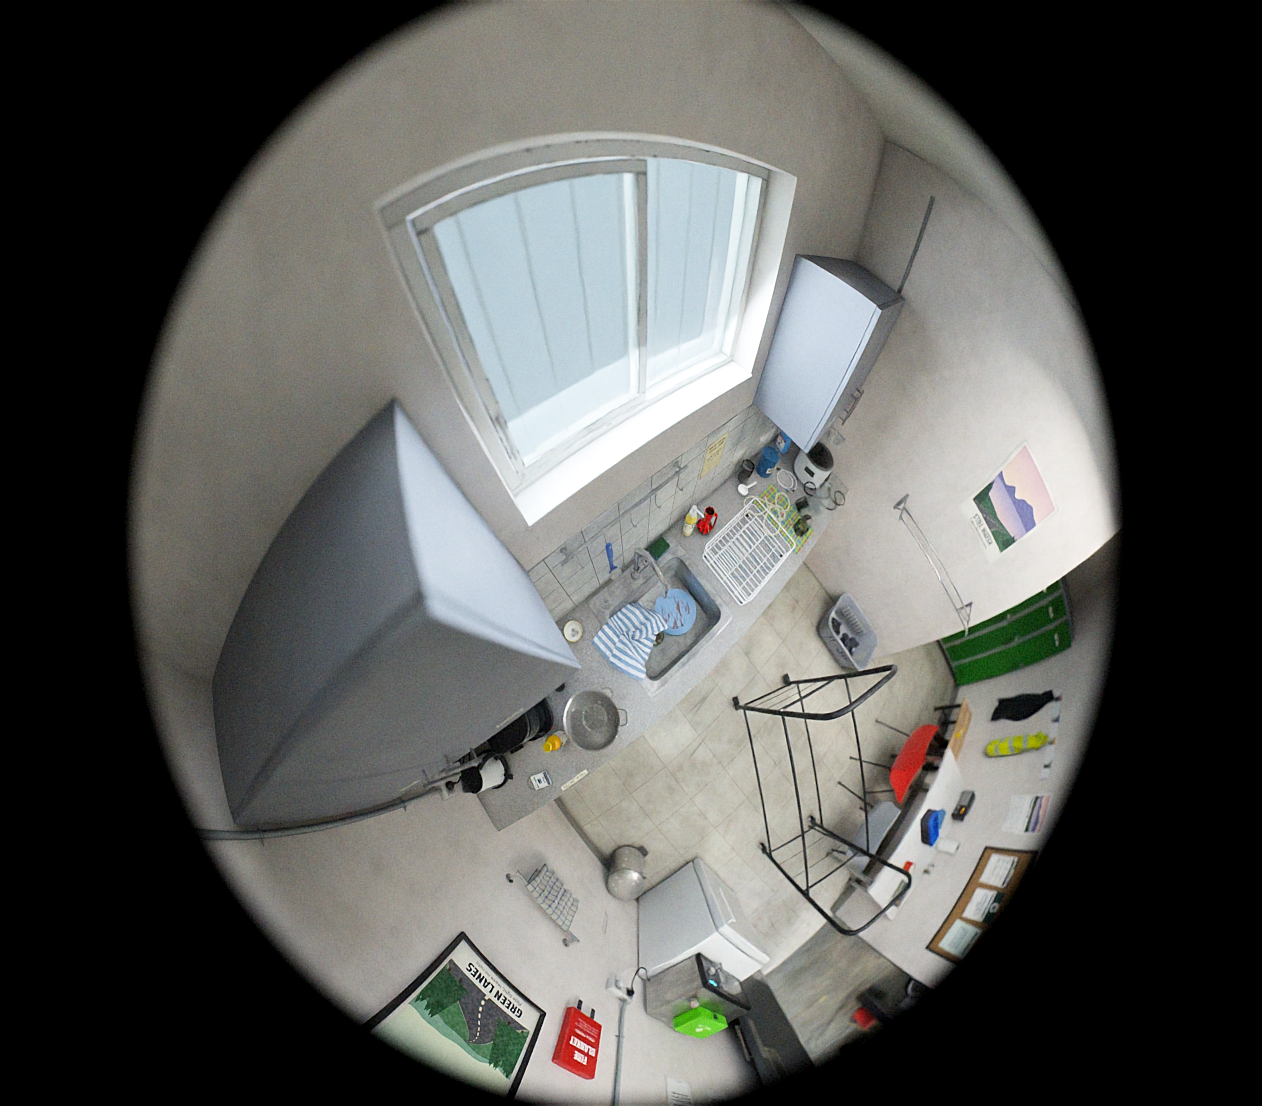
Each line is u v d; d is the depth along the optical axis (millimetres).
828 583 2136
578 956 515
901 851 626
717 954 562
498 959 308
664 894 1164
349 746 185
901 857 599
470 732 475
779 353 848
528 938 475
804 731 1740
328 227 79
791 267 593
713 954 566
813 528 1450
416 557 189
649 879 1354
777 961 713
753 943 586
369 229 121
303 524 217
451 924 325
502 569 501
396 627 169
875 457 1259
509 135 132
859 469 1410
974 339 382
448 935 279
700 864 1287
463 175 177
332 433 241
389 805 512
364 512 212
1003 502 500
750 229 525
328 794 206
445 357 377
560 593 1127
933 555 1067
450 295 312
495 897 564
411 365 282
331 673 148
